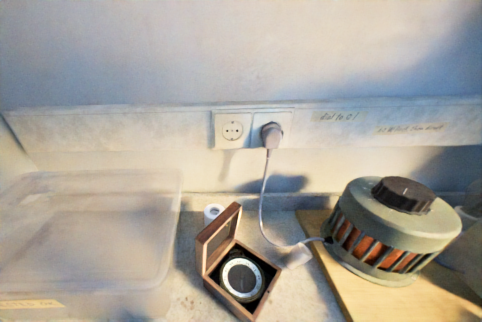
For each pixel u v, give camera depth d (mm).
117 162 456
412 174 449
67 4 292
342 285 313
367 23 293
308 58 322
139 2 288
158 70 340
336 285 313
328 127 357
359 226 299
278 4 284
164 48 321
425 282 312
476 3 277
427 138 364
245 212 479
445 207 283
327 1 281
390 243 273
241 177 470
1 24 309
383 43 307
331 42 309
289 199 456
